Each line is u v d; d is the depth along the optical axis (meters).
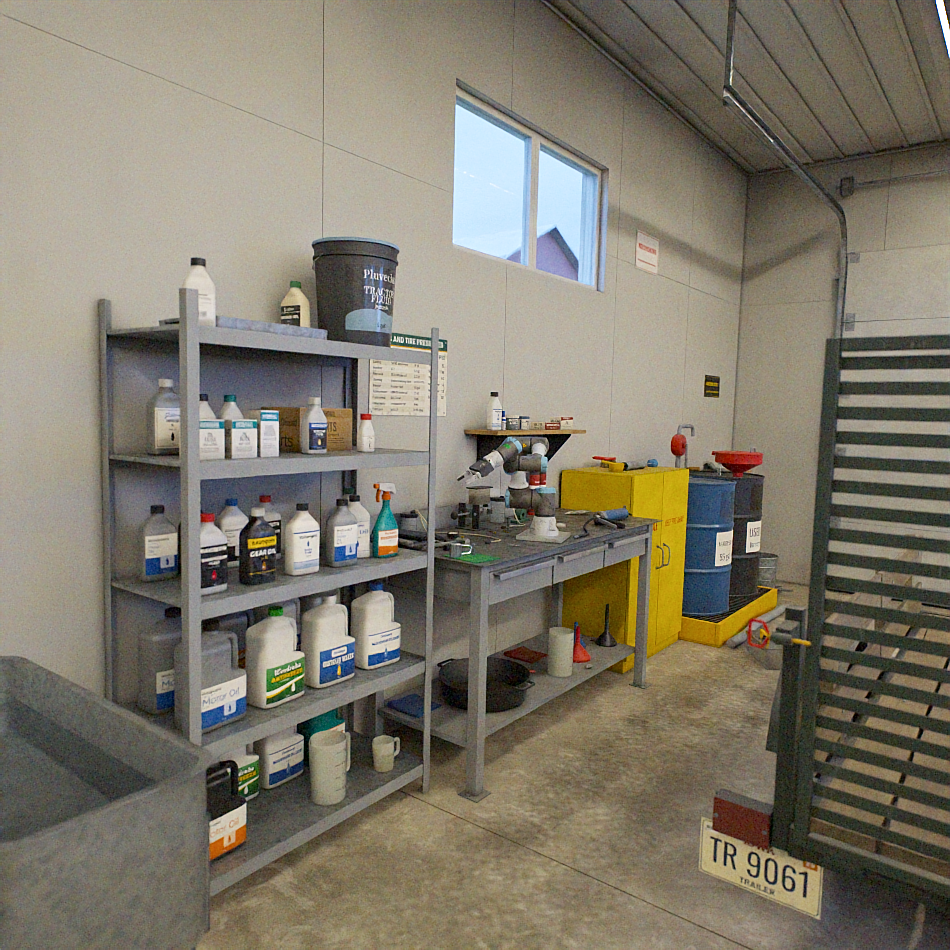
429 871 2.349
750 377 6.646
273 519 2.551
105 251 2.174
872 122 5.392
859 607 1.664
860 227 6.057
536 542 3.161
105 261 2.176
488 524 3.619
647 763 3.108
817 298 6.279
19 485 2.036
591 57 4.286
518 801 2.780
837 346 1.638
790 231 6.379
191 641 1.976
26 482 2.050
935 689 2.699
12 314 1.992
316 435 2.400
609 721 3.518
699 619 4.781
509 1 3.629
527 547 3.041
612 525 3.560
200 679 2.006
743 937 2.094
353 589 3.029
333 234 2.853
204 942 2.020
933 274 5.725
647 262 5.074
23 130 1.982
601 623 4.224
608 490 4.152
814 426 6.347
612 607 4.177
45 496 2.091
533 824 2.629
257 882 2.275
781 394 6.494
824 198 5.409
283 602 2.592
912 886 1.630
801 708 1.728
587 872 2.365
